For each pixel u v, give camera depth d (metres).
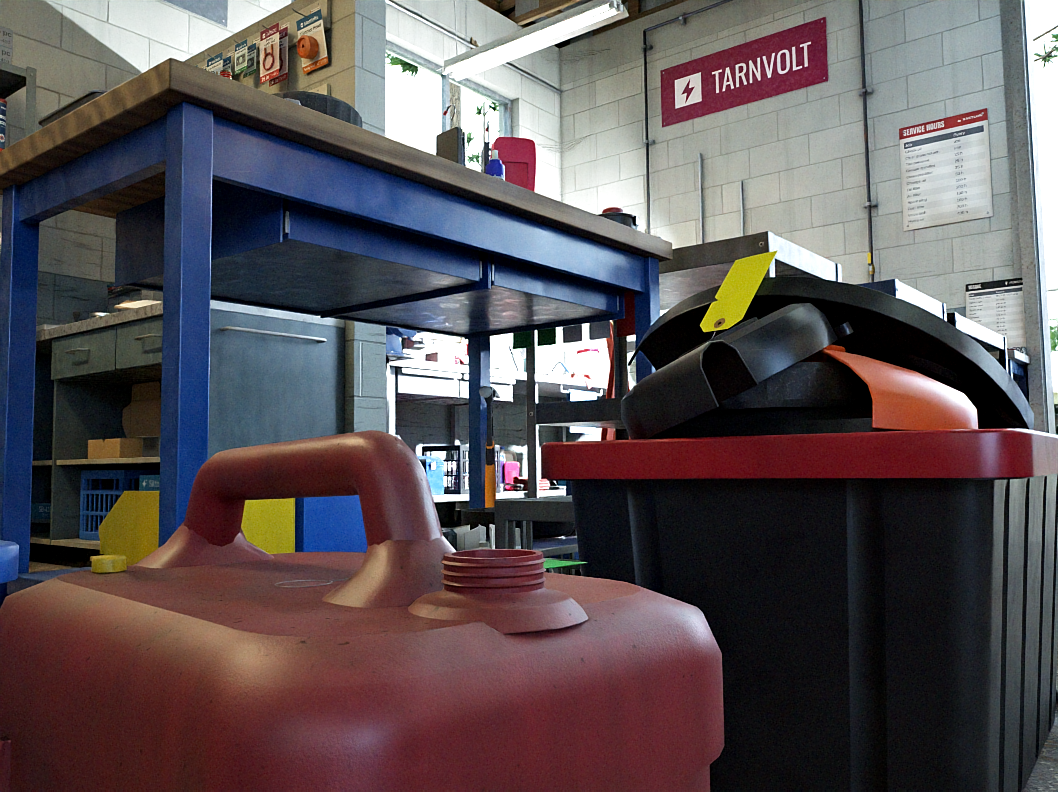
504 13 6.680
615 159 6.615
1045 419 4.783
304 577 0.485
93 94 1.243
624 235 1.854
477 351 2.269
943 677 0.757
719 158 6.080
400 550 0.402
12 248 1.413
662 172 6.356
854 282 5.464
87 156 1.283
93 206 1.548
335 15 3.381
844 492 0.801
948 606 0.753
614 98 6.649
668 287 2.293
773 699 0.843
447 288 1.694
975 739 0.752
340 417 3.208
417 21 5.783
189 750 0.294
